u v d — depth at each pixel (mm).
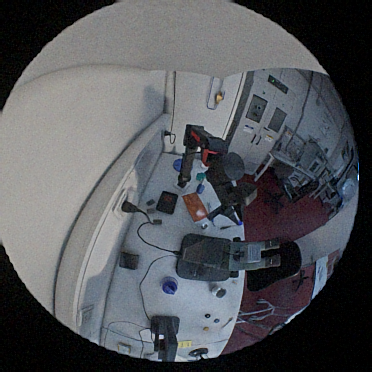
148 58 148
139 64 203
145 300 292
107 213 238
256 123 1299
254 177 2100
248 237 1208
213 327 153
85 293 95
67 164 157
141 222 591
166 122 671
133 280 362
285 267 251
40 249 64
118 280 343
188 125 456
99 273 177
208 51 85
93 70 118
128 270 394
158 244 517
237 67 116
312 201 1725
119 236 453
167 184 802
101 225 213
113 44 51
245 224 1352
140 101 393
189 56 126
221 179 232
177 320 209
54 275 67
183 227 598
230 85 520
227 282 370
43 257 63
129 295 296
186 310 263
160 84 531
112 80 193
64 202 156
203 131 378
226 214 254
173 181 827
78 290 82
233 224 623
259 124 1291
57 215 133
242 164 208
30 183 69
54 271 74
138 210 300
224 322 169
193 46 76
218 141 274
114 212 256
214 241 229
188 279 396
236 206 291
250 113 1550
